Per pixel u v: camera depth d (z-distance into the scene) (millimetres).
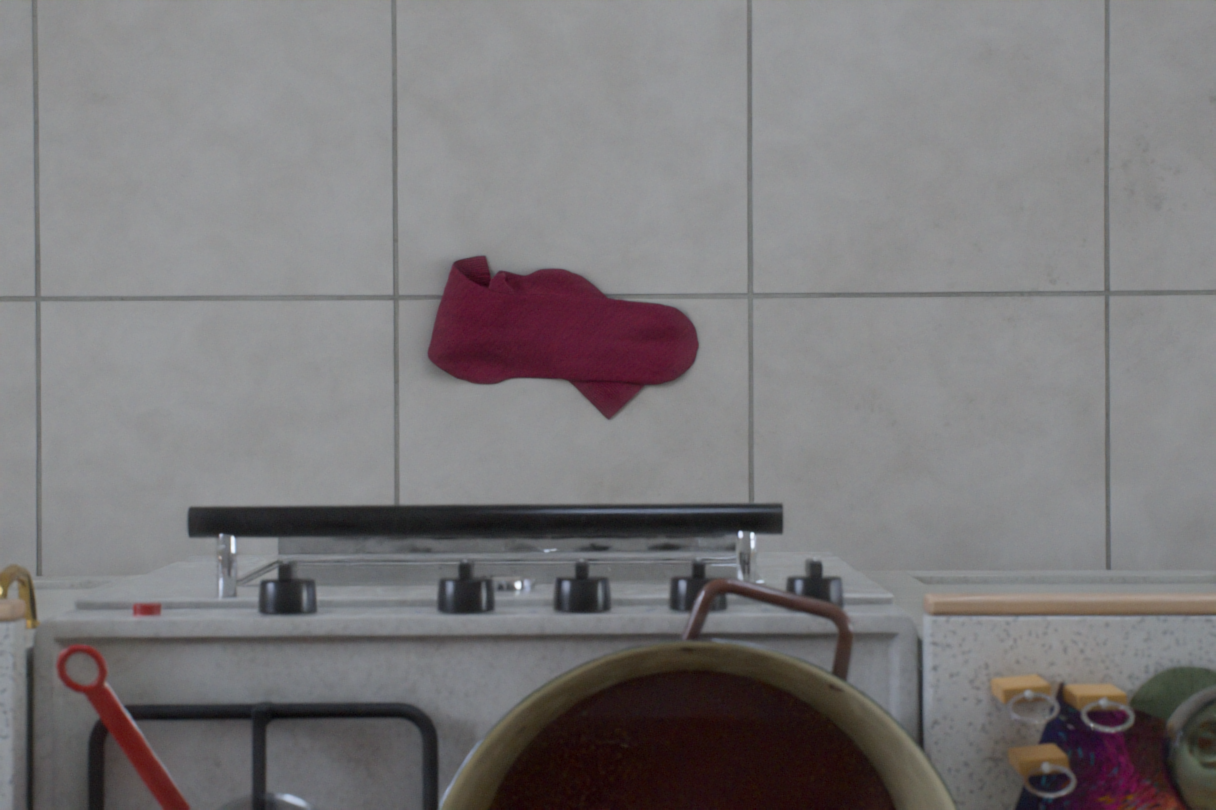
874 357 2605
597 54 2605
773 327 2605
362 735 1755
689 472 2605
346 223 2605
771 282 2605
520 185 2605
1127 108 2605
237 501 2605
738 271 2605
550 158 2605
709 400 2605
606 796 1696
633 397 2605
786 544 2605
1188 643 1705
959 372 2605
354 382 2605
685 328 2602
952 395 2605
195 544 2605
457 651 1755
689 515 1881
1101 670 1705
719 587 1594
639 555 2340
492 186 2605
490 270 2605
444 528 1881
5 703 1705
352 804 1755
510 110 2605
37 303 2607
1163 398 2605
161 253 2605
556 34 2605
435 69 2605
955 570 2605
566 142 2605
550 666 1755
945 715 1705
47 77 2605
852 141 2605
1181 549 2605
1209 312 2605
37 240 2607
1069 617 1705
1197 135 2605
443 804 1588
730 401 2605
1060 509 2605
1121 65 2605
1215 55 2605
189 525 1880
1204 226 2605
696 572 1792
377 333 2605
